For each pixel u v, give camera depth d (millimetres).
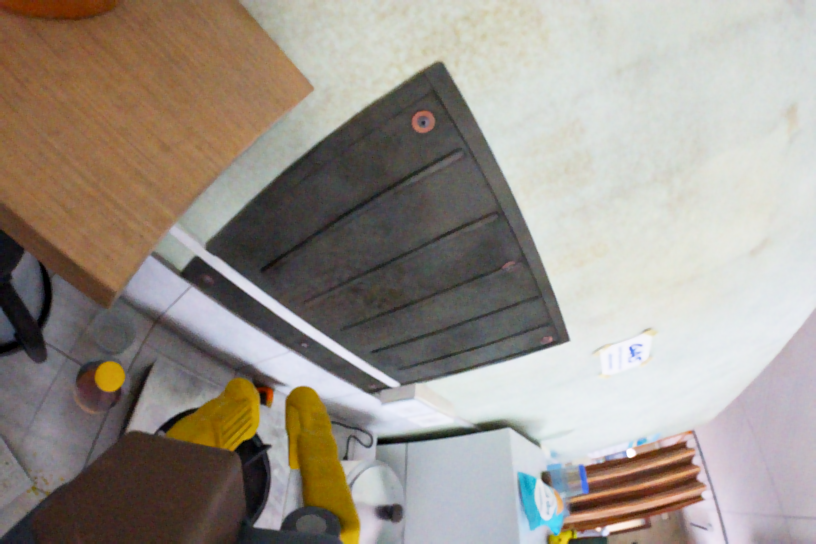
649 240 292
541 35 166
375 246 317
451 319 407
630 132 208
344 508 83
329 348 479
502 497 623
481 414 734
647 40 151
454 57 185
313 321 428
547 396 642
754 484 1273
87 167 59
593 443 1136
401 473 818
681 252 301
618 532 3932
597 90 188
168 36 94
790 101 142
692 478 1127
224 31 130
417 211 282
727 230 266
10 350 225
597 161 233
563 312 398
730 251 289
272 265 340
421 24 169
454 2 156
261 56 155
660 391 668
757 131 174
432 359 495
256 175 262
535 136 224
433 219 288
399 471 826
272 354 508
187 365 488
